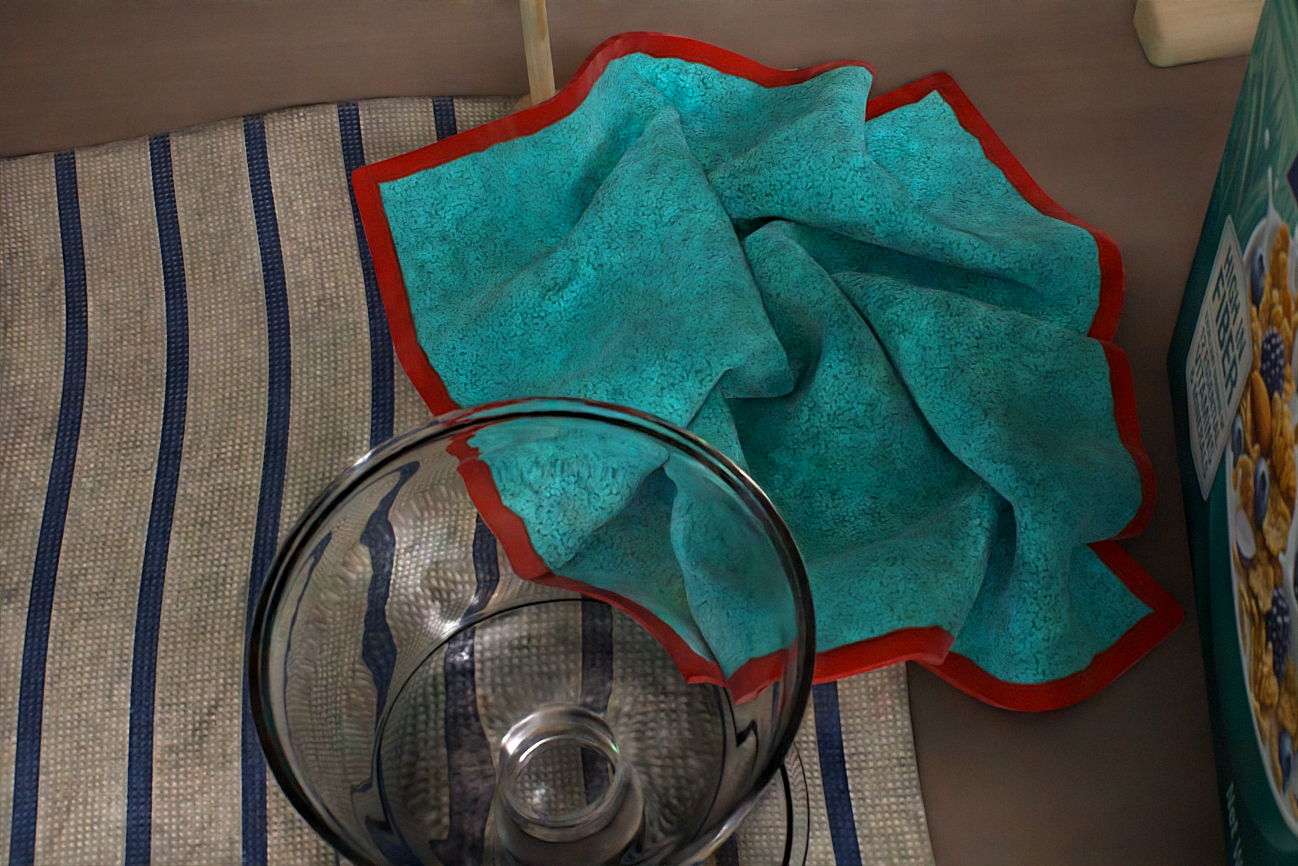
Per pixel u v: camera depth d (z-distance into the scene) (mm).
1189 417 513
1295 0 408
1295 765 406
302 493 535
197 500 535
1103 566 511
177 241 582
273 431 546
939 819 480
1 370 560
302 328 564
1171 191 577
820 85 584
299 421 547
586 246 543
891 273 561
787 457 524
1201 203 575
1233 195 463
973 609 505
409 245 574
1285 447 415
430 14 627
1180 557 514
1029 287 558
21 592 522
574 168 564
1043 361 527
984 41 611
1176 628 502
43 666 511
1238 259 458
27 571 526
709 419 510
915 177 580
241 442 544
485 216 577
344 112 605
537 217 573
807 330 538
